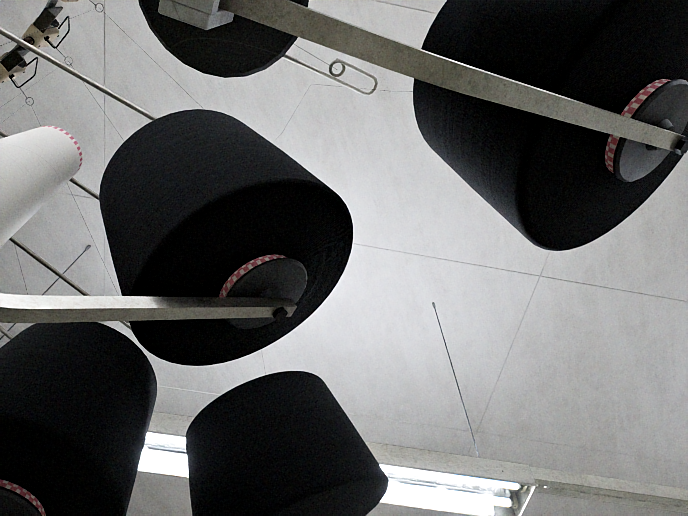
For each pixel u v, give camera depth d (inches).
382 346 133.74
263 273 16.50
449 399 141.30
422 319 130.24
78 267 123.70
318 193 16.51
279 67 104.45
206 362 18.93
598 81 13.34
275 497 20.05
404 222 118.95
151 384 20.22
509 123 13.99
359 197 116.33
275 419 22.41
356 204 117.04
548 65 13.03
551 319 130.33
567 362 136.06
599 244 121.47
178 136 17.19
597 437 147.32
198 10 7.42
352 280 125.41
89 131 109.86
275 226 16.23
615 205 17.38
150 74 104.97
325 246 18.33
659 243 121.40
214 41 9.66
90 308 12.56
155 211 15.23
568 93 13.05
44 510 15.72
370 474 21.99
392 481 81.39
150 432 73.46
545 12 13.61
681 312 129.53
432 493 80.26
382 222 118.94
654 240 121.07
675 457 150.67
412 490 80.00
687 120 15.69
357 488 21.99
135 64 104.15
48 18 42.73
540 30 13.50
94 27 101.22
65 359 17.31
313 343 133.28
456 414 143.58
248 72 9.94
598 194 16.30
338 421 23.61
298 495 20.05
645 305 128.64
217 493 21.17
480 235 120.40
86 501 15.72
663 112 14.67
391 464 76.26
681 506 85.50
